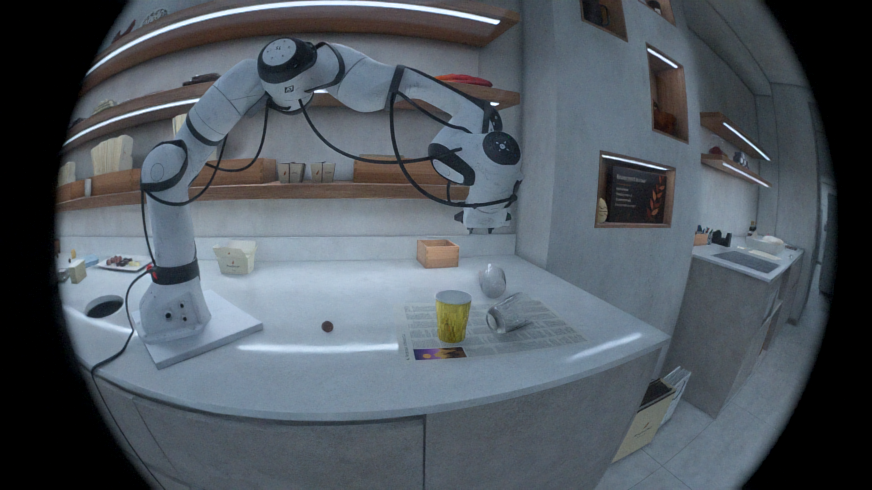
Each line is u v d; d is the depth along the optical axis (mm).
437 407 464
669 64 1366
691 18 1620
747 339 1113
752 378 1390
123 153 702
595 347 636
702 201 2090
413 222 1291
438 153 606
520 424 547
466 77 1066
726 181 2225
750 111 2373
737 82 2195
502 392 497
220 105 501
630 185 1379
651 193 1427
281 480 422
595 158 1215
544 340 679
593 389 594
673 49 1294
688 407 1387
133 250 905
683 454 1009
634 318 771
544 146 1217
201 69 903
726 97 2100
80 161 672
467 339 683
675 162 1394
